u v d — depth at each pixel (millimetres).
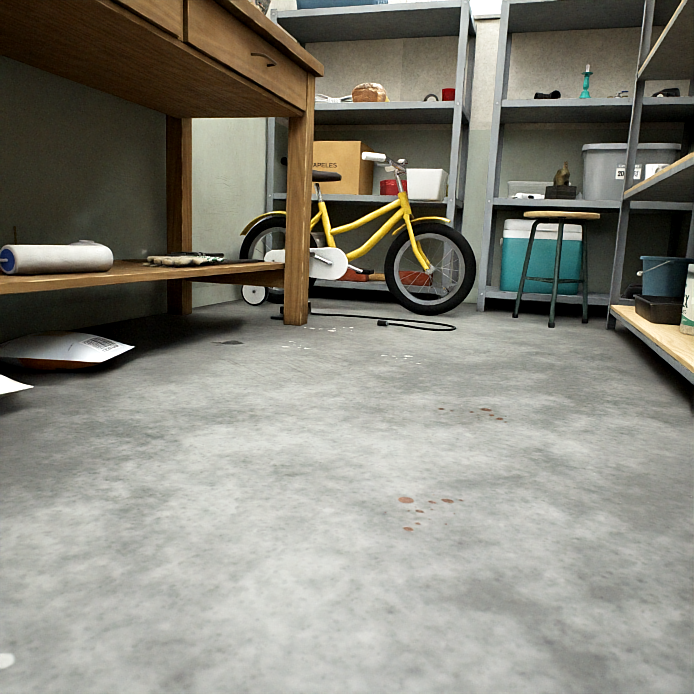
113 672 447
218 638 489
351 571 596
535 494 800
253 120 2962
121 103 2029
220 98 1842
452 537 674
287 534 664
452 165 2852
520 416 1162
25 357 1299
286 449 927
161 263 1637
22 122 1650
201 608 527
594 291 3138
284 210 3429
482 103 3151
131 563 593
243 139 2880
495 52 3095
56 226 1803
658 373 1630
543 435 1051
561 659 482
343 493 777
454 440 1004
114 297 2086
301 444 952
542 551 652
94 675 443
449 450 955
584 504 776
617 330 2460
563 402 1281
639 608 556
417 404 1215
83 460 848
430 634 506
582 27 2928
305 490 781
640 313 2066
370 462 888
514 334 2224
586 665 477
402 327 2276
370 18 2934
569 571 614
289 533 666
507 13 2686
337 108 2968
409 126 3273
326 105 2981
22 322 1714
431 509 742
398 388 1339
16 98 1625
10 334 1677
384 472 853
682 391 1431
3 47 1407
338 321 2361
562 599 564
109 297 2061
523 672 466
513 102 2739
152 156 2217
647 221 3018
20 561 588
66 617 507
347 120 3231
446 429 1061
